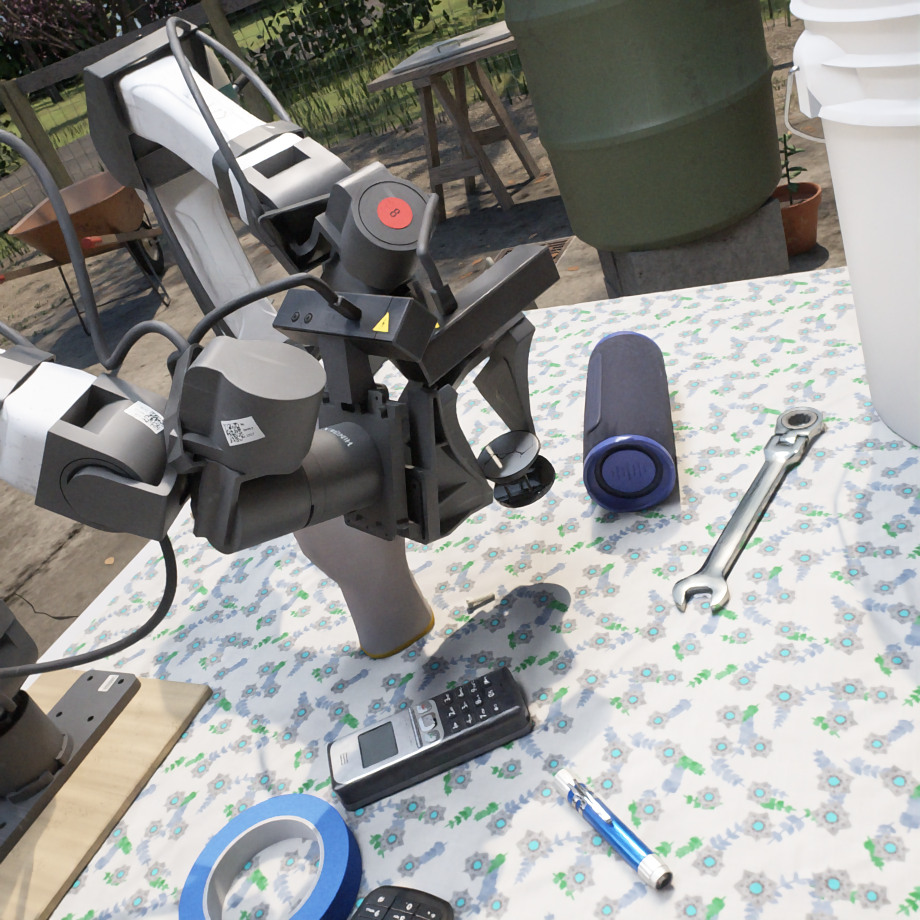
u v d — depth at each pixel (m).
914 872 0.446
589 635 0.656
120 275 5.947
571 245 3.571
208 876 0.565
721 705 0.566
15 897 0.621
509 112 6.051
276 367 0.476
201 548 0.955
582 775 0.558
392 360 0.657
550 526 0.780
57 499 0.504
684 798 0.522
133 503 0.490
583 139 2.120
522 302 0.580
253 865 0.587
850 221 0.648
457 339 0.555
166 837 0.633
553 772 0.567
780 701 0.554
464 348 0.560
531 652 0.661
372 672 0.702
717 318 0.989
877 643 0.565
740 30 1.996
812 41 0.585
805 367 0.850
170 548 0.559
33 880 0.628
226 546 0.514
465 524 0.826
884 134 0.565
